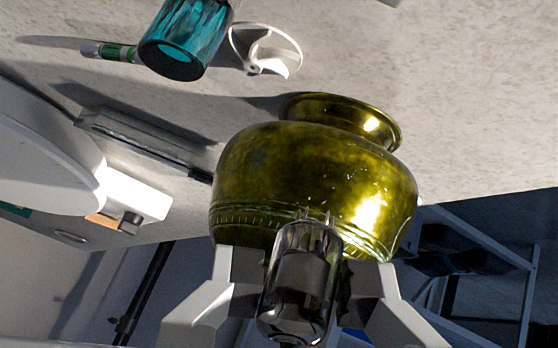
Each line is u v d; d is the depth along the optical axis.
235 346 1.925
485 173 0.402
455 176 0.418
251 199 0.321
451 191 0.442
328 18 0.302
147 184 0.645
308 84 0.365
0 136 0.475
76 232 1.005
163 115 0.469
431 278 2.554
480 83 0.314
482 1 0.261
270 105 0.403
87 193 0.557
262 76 0.372
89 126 0.485
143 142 0.483
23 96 0.484
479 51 0.291
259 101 0.403
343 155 0.320
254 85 0.385
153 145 0.485
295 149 0.322
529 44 0.277
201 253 1.949
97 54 0.386
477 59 0.297
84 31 0.386
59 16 0.378
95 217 0.710
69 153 0.520
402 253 1.997
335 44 0.320
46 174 0.538
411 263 2.397
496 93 0.318
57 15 0.378
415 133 0.381
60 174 0.525
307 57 0.339
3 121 0.456
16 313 1.597
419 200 0.455
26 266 1.635
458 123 0.355
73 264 1.708
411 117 0.365
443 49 0.298
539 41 0.273
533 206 1.969
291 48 0.332
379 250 0.329
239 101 0.411
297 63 0.343
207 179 0.502
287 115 0.398
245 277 0.166
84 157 0.540
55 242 1.691
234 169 0.338
